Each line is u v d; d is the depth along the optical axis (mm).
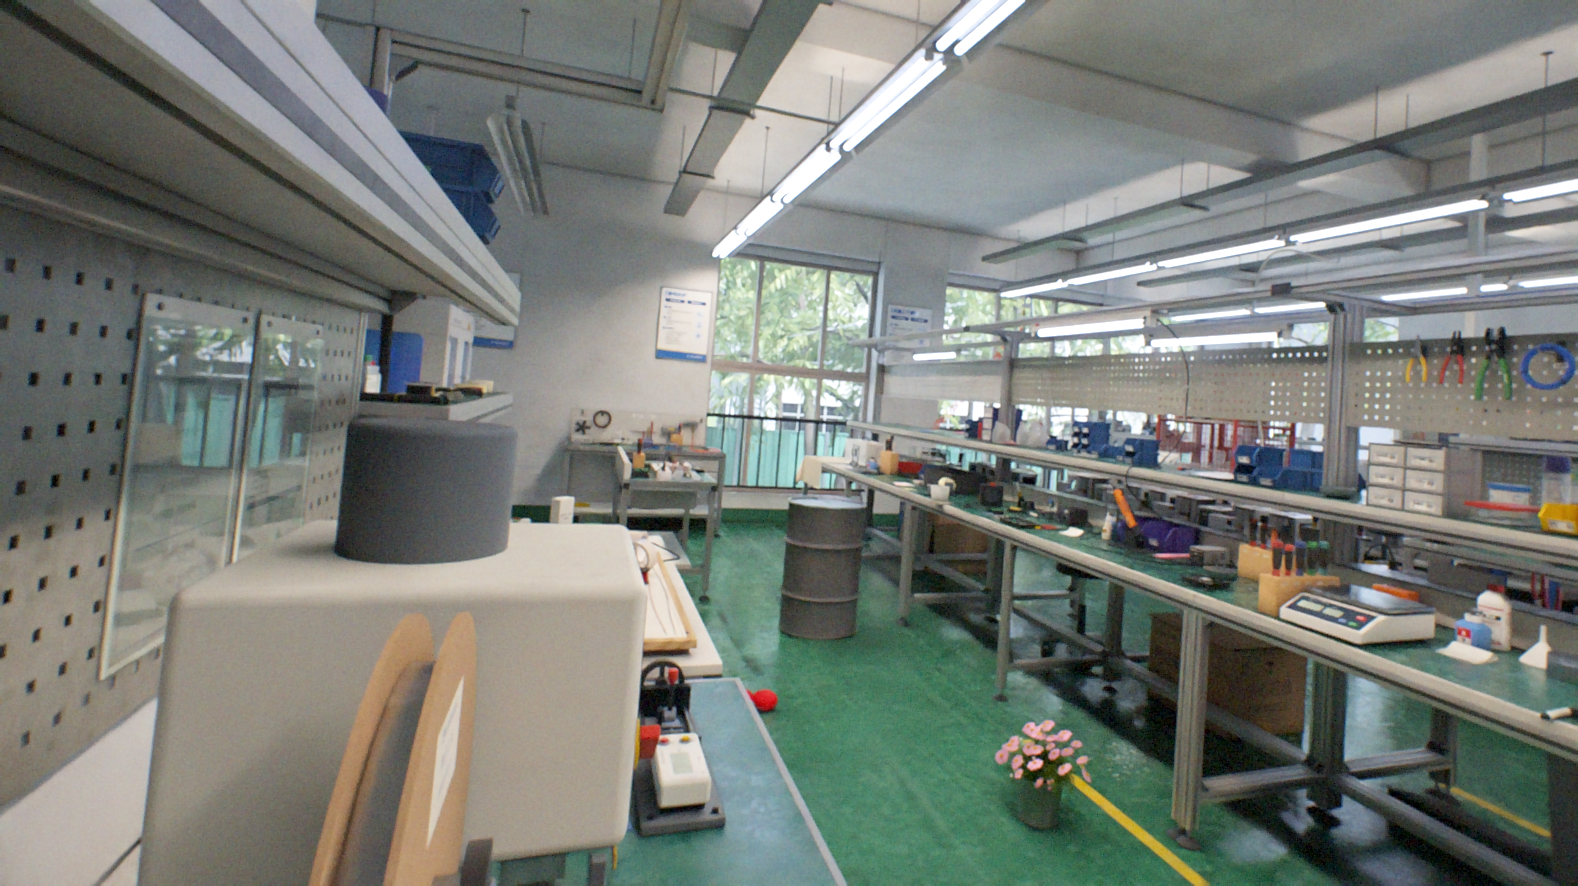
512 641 475
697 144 5158
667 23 1132
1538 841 2684
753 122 5672
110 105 402
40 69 356
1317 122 4845
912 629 4647
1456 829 2723
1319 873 2384
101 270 609
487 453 540
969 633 4652
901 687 3686
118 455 654
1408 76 4137
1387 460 2394
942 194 7228
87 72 237
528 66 1397
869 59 3889
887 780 2767
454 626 340
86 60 229
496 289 1051
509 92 5432
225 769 423
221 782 422
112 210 544
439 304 4783
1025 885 2211
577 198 7260
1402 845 2587
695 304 7631
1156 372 3735
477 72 1375
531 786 477
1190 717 2510
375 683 295
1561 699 1741
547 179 7169
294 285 920
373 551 505
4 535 530
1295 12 3593
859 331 15817
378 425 513
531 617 479
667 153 6601
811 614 4328
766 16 3314
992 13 2542
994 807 2633
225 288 814
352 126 394
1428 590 2401
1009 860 2329
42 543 570
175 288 718
